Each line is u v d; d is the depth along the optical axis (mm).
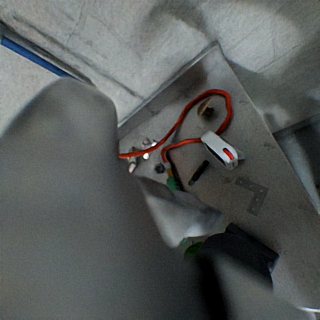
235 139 349
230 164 295
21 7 267
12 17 276
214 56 401
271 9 347
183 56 404
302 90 635
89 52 351
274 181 285
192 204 89
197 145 409
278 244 261
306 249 239
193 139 407
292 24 386
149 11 307
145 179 86
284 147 1014
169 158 460
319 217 239
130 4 292
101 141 56
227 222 319
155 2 297
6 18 276
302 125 947
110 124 67
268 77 531
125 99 494
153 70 423
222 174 349
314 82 604
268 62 475
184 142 425
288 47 442
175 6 308
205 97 429
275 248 263
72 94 61
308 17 378
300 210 254
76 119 54
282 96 644
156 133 523
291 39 422
